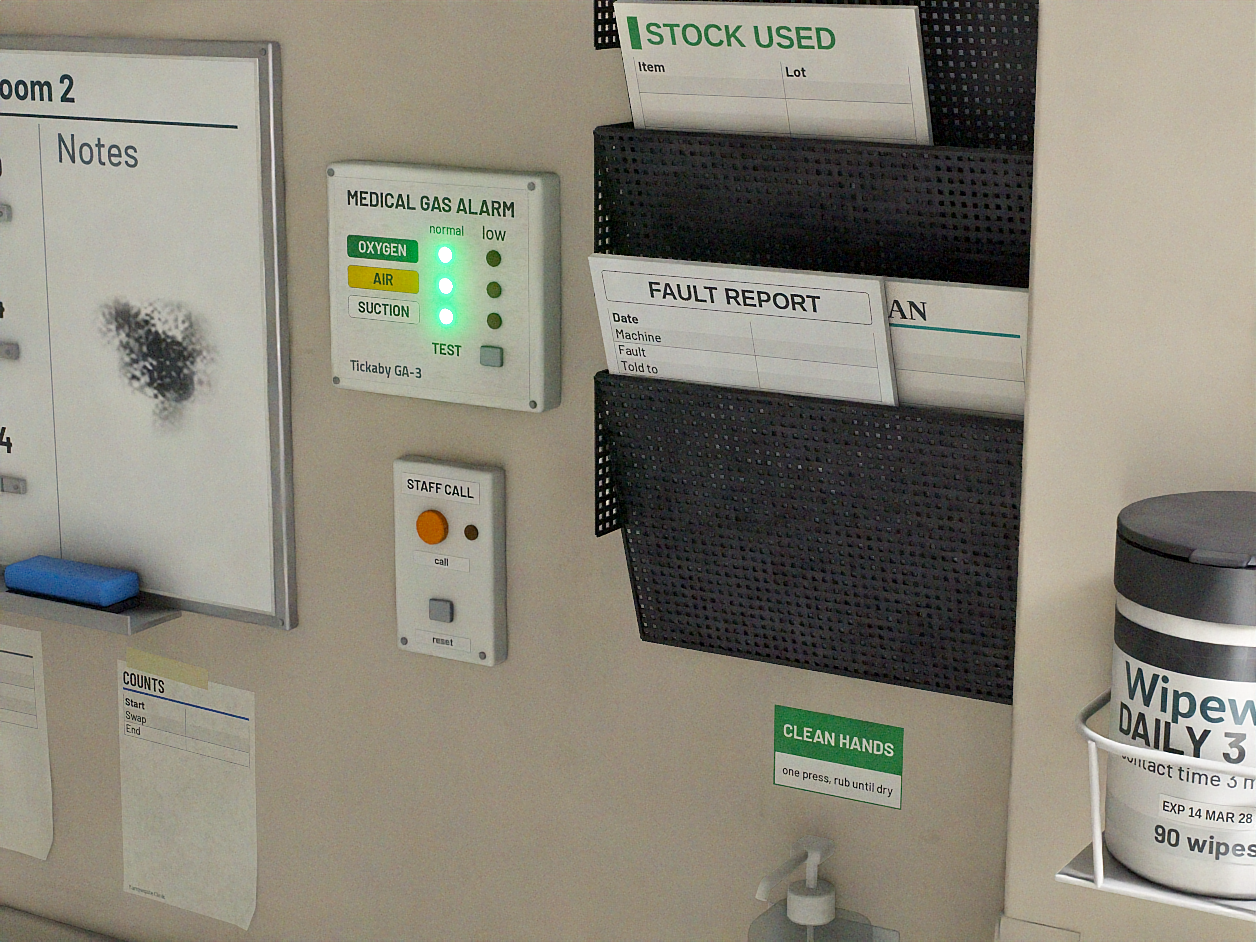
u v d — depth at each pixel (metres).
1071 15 1.312
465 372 1.775
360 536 1.894
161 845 2.072
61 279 1.982
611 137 1.630
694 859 1.793
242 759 2.003
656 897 1.817
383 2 1.784
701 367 1.605
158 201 1.912
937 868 1.689
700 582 1.696
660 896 1.815
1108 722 1.383
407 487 1.833
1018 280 1.508
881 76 1.497
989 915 1.675
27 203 1.985
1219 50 1.275
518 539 1.817
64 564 2.009
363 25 1.798
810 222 1.564
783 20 1.512
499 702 1.857
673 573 1.710
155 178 1.909
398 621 1.863
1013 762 1.420
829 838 1.729
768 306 1.554
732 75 1.550
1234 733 1.200
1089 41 1.310
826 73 1.515
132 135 1.913
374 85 1.803
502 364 1.755
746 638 1.700
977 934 1.683
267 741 1.987
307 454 1.905
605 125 1.623
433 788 1.907
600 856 1.836
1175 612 1.202
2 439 2.053
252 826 2.013
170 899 2.079
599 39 1.697
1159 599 1.208
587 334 1.750
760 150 1.556
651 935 1.827
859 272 1.564
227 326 1.901
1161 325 1.321
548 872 1.865
